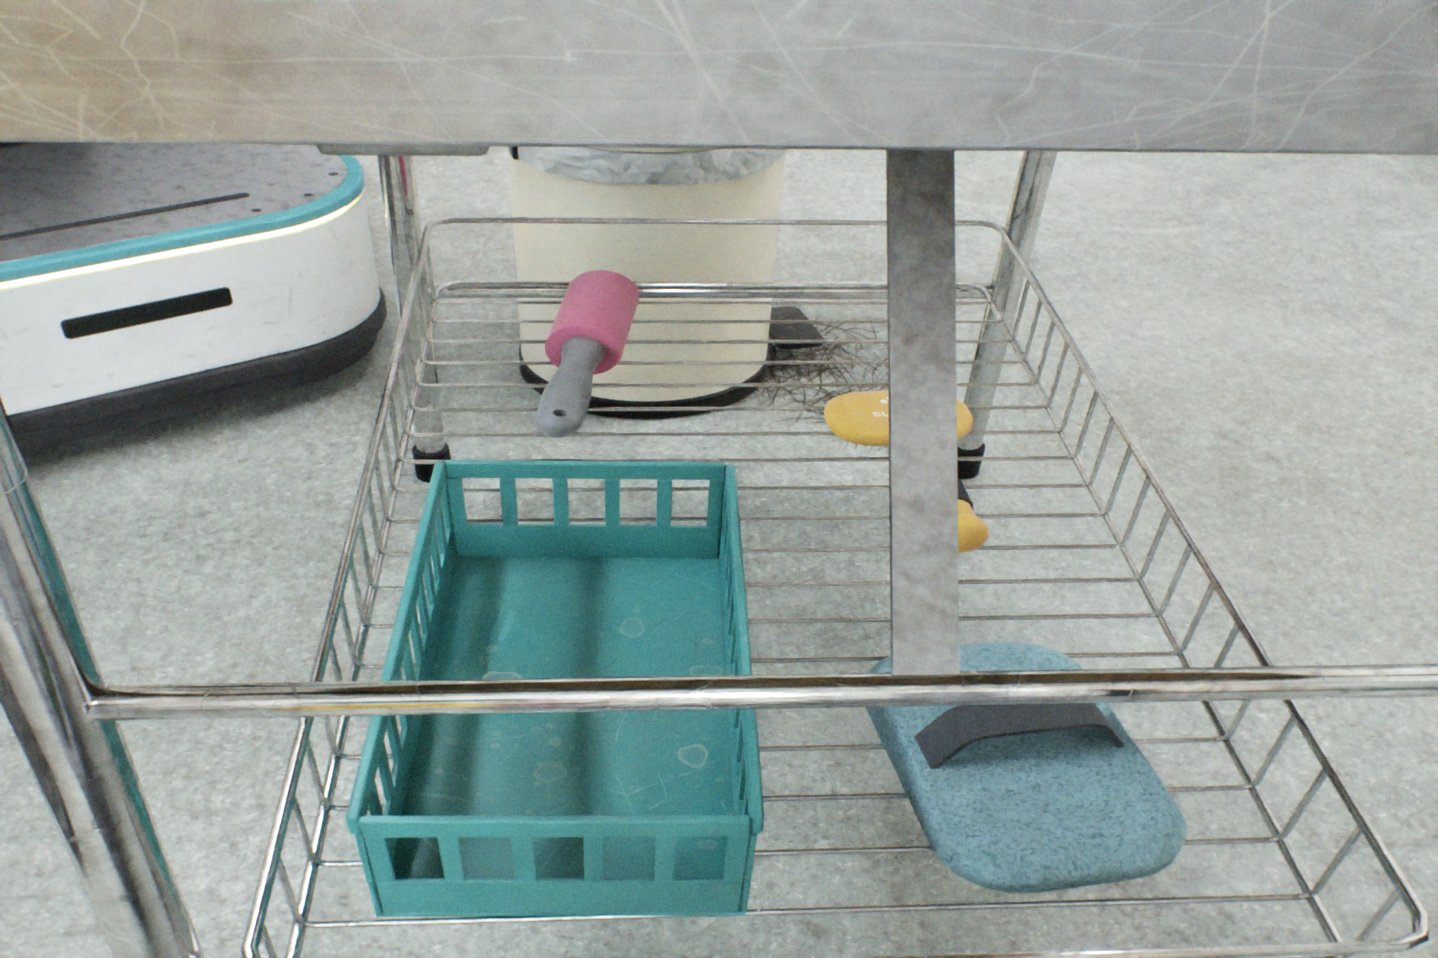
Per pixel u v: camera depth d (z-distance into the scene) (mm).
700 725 700
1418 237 1858
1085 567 1213
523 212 1291
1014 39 179
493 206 1848
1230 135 191
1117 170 2034
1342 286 1719
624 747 685
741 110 184
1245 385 1499
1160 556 1231
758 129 186
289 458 1319
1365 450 1393
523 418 1394
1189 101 187
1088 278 1716
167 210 1229
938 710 687
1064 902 617
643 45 177
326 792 657
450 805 650
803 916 889
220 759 989
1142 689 399
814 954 865
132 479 1281
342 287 1327
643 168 1189
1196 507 1298
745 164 1219
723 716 706
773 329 1491
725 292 1148
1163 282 1713
